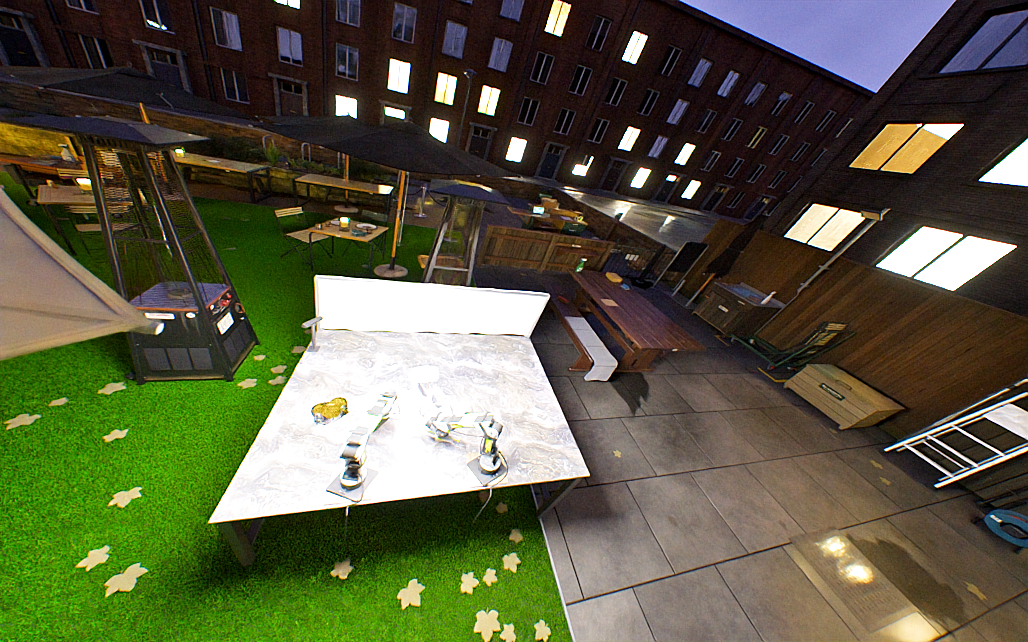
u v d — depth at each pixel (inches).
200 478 71.50
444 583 64.04
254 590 57.55
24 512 60.17
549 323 168.96
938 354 133.76
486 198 76.38
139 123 61.14
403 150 114.96
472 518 75.92
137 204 65.44
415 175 480.90
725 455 110.78
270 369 102.42
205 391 91.08
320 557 63.61
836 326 155.39
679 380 146.44
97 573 55.20
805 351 177.02
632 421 116.12
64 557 56.26
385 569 64.03
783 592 75.45
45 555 55.79
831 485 108.67
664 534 81.78
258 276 150.62
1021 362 115.81
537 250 224.05
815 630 69.93
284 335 118.46
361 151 112.26
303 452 56.58
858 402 133.87
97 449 72.35
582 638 60.80
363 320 88.59
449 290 88.20
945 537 99.31
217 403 88.58
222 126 395.94
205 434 80.12
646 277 280.77
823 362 169.05
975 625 77.86
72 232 151.13
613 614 65.02
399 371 79.47
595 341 132.64
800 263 185.61
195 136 68.54
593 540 76.90
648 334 127.87
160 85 174.85
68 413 77.63
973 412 120.47
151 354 84.31
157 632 51.05
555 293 170.18
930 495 114.28
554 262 234.18
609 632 62.39
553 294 168.42
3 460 66.74
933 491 116.44
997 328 121.45
